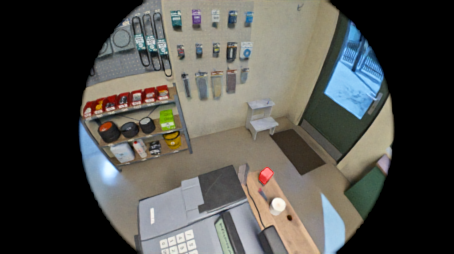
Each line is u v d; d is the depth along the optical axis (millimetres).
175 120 1647
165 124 1468
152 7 951
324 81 1811
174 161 1796
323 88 1855
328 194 1547
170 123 1483
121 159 1516
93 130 1403
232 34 1366
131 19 936
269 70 1860
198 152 1928
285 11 1399
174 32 1160
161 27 1090
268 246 227
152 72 1326
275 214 564
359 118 1477
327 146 2001
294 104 2393
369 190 1217
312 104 2104
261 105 1992
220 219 352
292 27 1559
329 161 1915
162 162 1770
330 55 1623
